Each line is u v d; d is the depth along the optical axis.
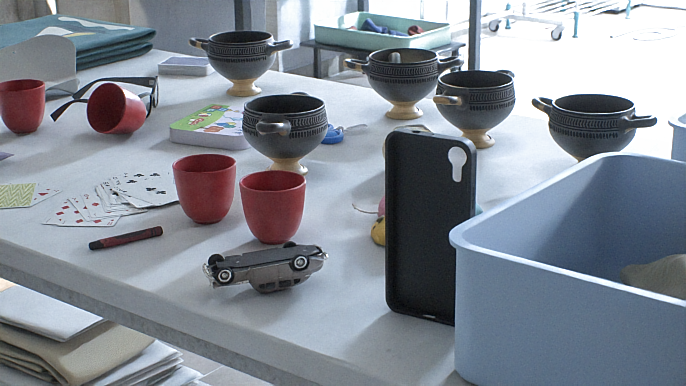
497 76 1.581
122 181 1.431
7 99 1.610
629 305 0.835
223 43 1.779
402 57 1.735
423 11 5.318
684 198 1.100
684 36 6.039
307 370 1.016
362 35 4.875
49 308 2.089
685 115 1.258
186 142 1.587
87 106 1.616
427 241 1.051
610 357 0.856
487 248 0.977
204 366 2.696
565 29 6.244
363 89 1.857
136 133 1.640
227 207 1.294
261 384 2.613
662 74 5.277
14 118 1.621
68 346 2.012
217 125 1.599
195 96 1.829
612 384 0.861
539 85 5.117
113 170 1.485
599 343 0.859
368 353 1.003
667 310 0.817
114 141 1.605
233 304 1.100
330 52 5.301
